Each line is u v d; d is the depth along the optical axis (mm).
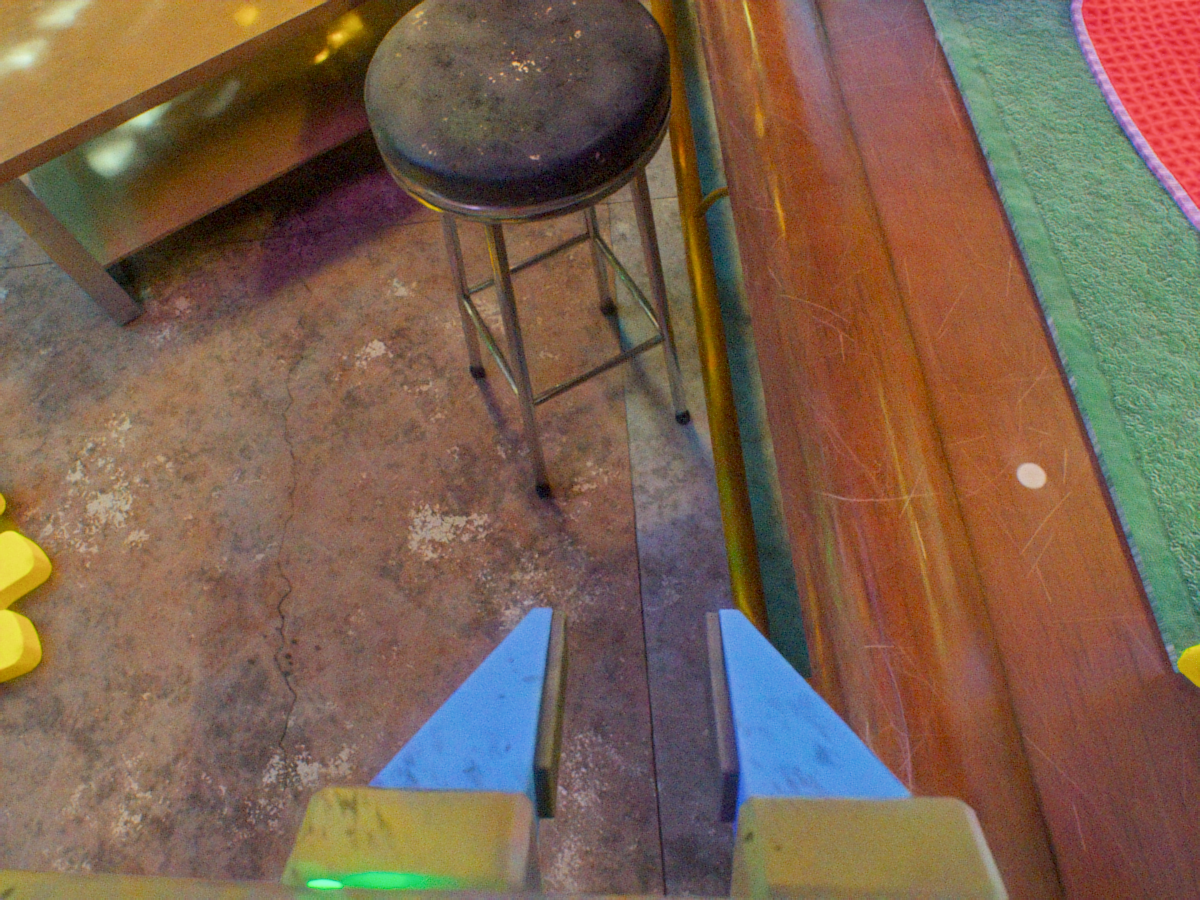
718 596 1368
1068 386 307
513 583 1411
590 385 1576
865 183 348
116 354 1716
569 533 1443
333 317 1707
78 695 1389
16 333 1769
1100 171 347
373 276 1747
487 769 87
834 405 289
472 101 872
